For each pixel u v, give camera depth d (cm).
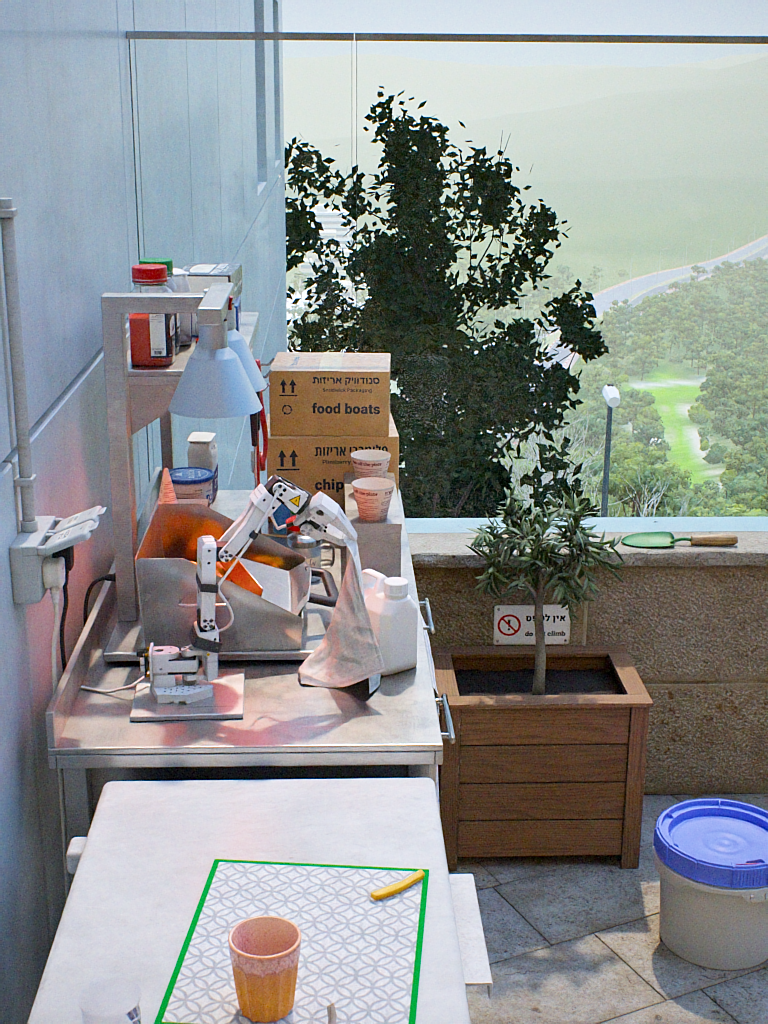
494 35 332.6
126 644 244.4
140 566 236.7
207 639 224.0
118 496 247.7
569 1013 290.1
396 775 220.7
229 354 232.0
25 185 220.7
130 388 266.9
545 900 330.1
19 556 208.1
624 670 347.6
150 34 329.7
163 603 238.9
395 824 197.9
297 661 243.2
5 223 200.2
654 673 368.9
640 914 324.8
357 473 297.5
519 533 320.9
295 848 191.6
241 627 240.7
